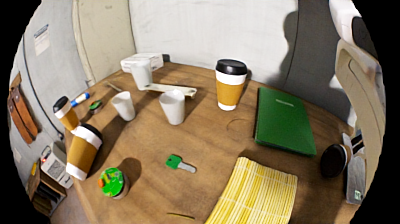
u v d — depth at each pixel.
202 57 0.464
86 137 0.149
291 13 0.180
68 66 0.656
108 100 0.334
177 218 0.110
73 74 0.746
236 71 0.195
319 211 0.059
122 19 0.493
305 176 0.124
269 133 0.195
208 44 0.413
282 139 0.181
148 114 0.270
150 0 0.392
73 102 0.314
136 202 0.123
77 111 0.300
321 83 0.228
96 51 0.458
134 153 0.189
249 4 0.239
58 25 0.307
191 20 0.381
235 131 0.221
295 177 0.121
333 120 0.203
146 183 0.149
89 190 0.117
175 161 0.177
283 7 0.183
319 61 0.201
